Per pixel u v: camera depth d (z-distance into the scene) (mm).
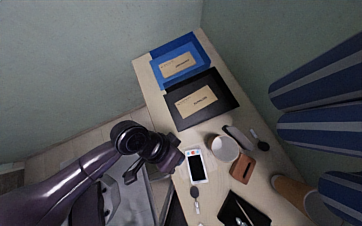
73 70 503
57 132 1043
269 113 361
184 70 495
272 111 346
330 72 116
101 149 103
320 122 129
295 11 200
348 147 108
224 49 445
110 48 475
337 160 235
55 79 509
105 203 374
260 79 338
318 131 129
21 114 632
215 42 485
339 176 150
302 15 194
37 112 670
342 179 145
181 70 491
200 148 405
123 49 505
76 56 449
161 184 1081
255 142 380
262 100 366
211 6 411
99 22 374
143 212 388
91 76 577
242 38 337
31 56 387
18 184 1352
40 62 416
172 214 431
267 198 337
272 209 329
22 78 445
